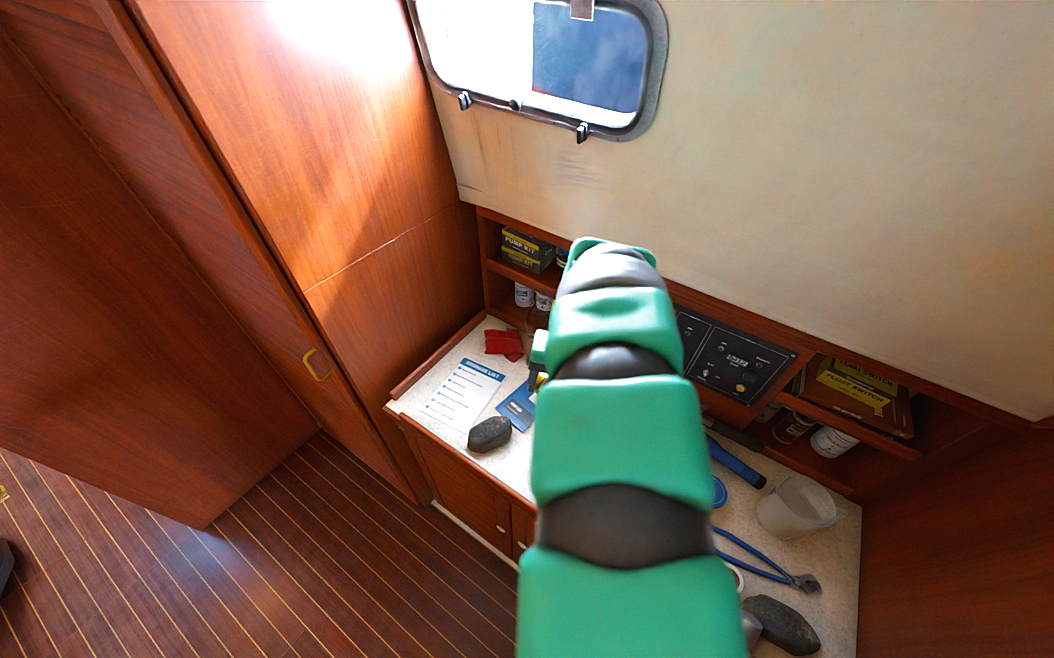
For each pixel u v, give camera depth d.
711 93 0.483
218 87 0.472
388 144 0.709
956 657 0.522
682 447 0.161
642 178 0.629
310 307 0.723
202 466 1.429
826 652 0.681
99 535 1.520
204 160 0.513
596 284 0.253
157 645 1.302
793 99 0.441
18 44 0.673
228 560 1.481
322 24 0.536
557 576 0.145
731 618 0.131
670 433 0.165
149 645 1.301
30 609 1.353
